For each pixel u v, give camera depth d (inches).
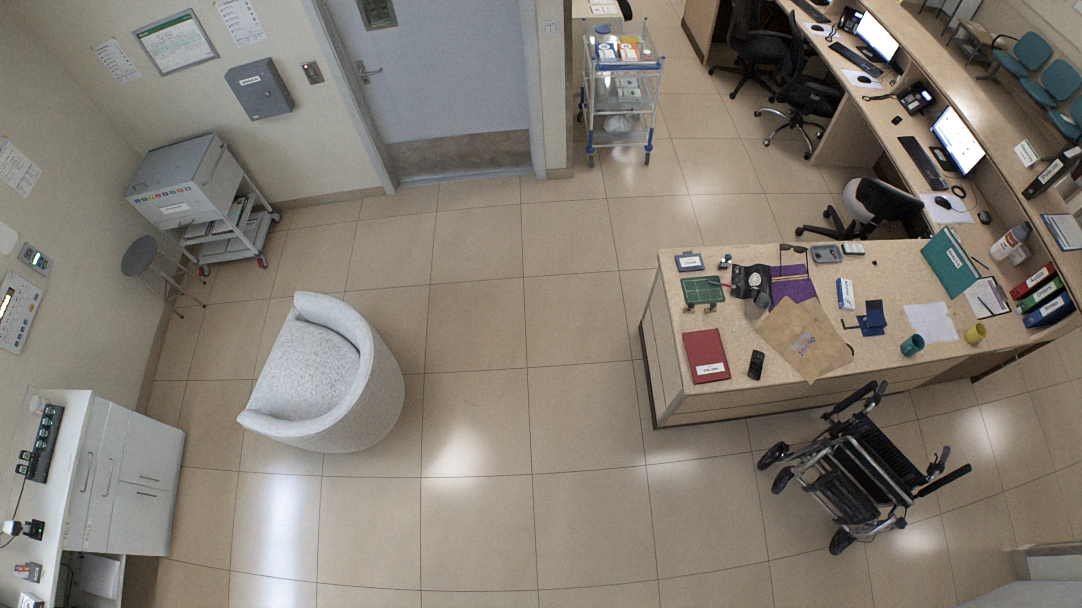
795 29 99.75
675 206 121.53
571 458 92.06
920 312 70.00
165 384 102.62
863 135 115.58
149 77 79.80
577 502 87.75
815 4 124.53
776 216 119.01
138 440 77.81
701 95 144.74
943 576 72.03
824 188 123.71
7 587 47.06
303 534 85.27
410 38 89.36
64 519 54.58
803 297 72.57
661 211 120.85
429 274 114.60
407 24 86.17
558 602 78.52
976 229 78.57
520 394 99.05
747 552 80.52
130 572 78.55
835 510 82.50
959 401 90.48
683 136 134.76
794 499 84.62
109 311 89.45
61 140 72.55
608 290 110.14
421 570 82.05
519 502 88.23
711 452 90.87
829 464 74.90
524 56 95.17
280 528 85.75
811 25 117.29
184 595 77.16
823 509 82.92
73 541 55.86
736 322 71.23
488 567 82.22
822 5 124.81
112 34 67.79
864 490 68.64
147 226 103.84
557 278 112.32
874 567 75.62
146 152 99.01
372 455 93.57
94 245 84.79
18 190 62.47
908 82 96.64
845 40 113.78
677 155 130.80
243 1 70.57
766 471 87.99
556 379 100.31
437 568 82.24
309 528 85.92
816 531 80.93
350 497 89.24
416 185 129.36
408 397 99.63
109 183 88.90
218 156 92.51
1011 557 70.80
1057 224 59.77
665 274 75.98
